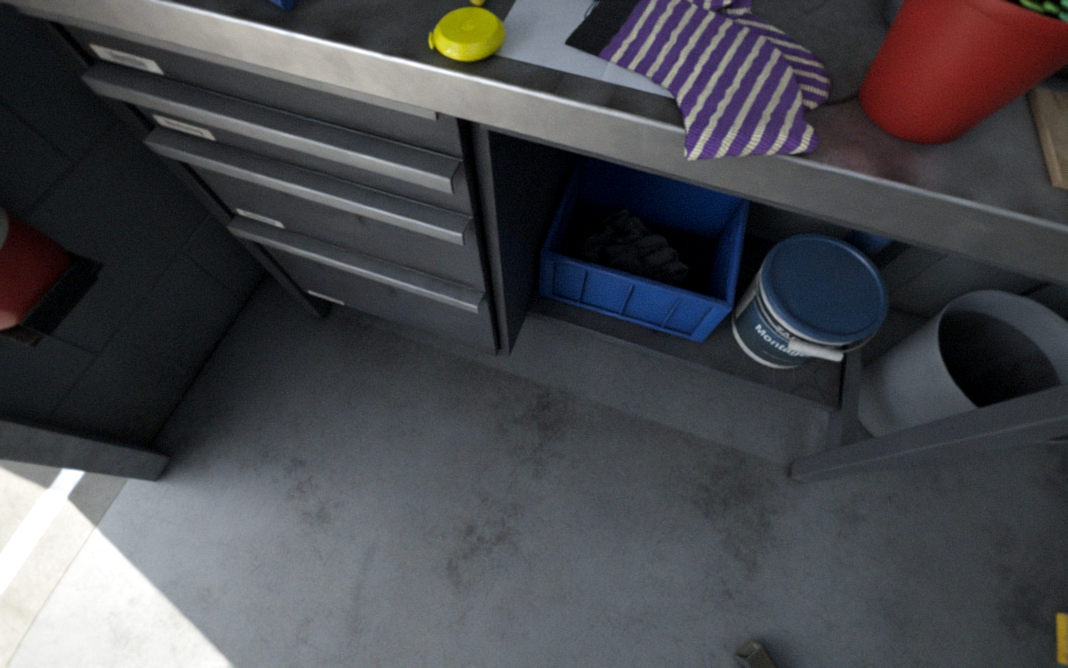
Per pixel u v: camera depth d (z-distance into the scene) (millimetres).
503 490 1019
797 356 880
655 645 902
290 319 1185
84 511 995
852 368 960
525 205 691
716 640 905
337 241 734
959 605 932
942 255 1010
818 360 967
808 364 963
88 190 775
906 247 925
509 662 889
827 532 987
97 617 914
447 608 925
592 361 1144
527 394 1109
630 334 988
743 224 901
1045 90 305
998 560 966
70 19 433
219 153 590
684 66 311
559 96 308
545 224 910
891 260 967
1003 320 921
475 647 899
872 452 782
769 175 303
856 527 991
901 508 1007
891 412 976
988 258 301
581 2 348
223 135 572
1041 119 297
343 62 341
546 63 320
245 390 1107
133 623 911
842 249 856
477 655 893
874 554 970
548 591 939
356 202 559
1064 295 992
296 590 936
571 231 1082
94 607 921
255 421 1077
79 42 503
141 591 933
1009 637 909
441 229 545
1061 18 212
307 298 1085
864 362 1147
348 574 949
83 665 881
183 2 347
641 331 991
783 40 327
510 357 1147
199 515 993
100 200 797
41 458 774
